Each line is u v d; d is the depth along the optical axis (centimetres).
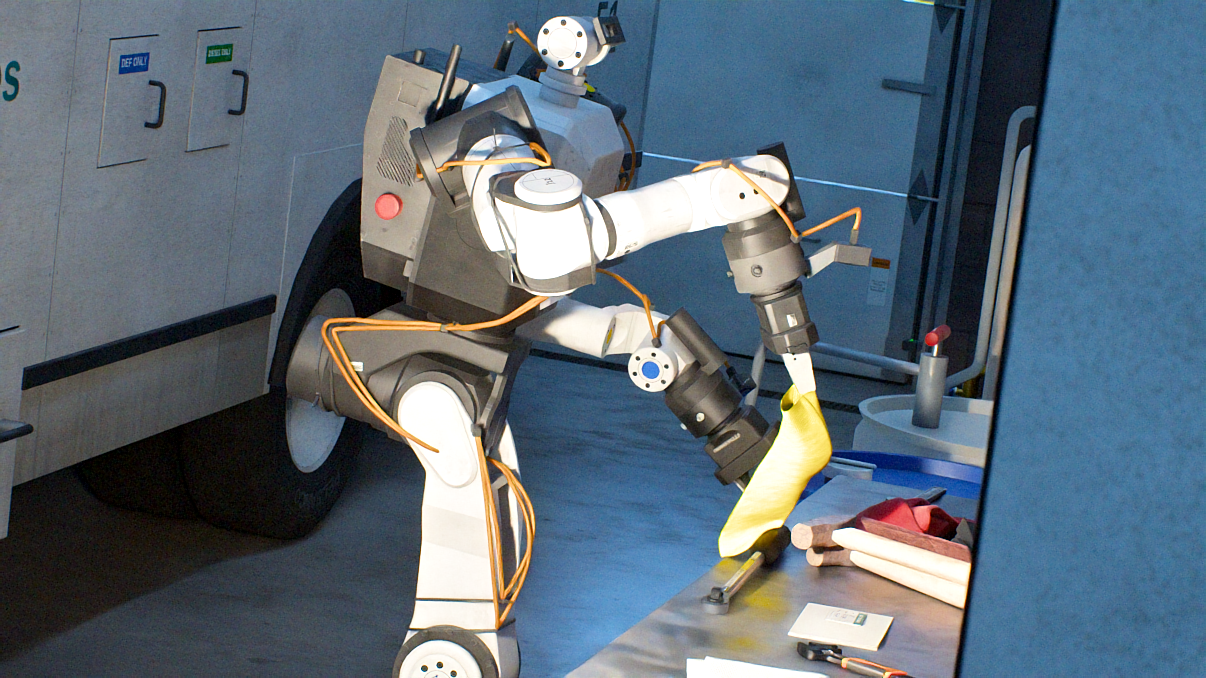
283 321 720.1
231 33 667.5
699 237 1090.3
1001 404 136.2
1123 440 134.7
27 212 593.4
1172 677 135.3
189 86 652.9
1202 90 132.1
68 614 684.4
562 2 877.4
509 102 409.8
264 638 685.2
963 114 1063.6
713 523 844.0
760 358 580.8
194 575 728.1
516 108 408.9
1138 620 135.4
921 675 364.7
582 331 464.4
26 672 640.2
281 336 719.0
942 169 1069.7
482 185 394.6
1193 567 134.5
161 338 656.6
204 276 675.9
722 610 379.8
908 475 530.2
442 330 433.5
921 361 572.1
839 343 1081.0
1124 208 133.6
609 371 1037.3
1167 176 132.9
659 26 1085.7
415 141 410.0
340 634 695.6
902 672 360.3
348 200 740.3
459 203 414.4
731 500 873.7
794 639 373.2
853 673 362.0
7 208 585.6
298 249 723.1
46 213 600.9
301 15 702.9
